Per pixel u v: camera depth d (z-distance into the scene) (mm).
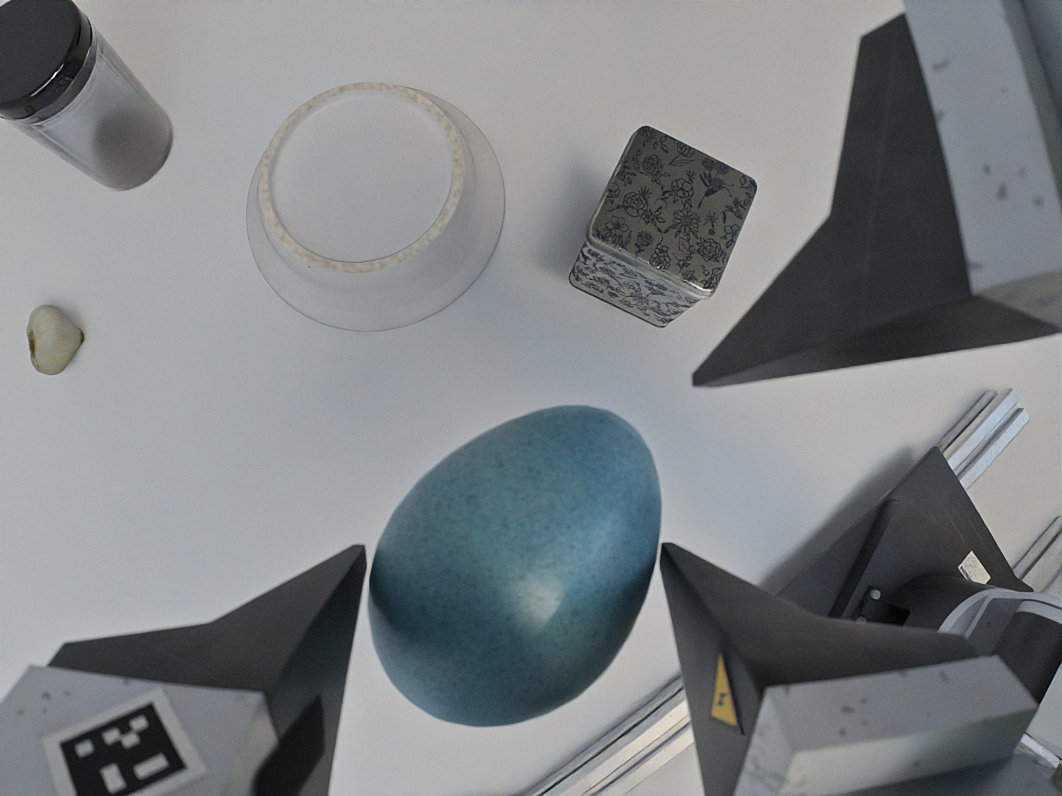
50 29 286
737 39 463
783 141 457
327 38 440
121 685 74
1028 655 251
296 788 83
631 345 435
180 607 399
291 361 419
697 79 457
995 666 78
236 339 417
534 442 131
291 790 81
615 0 458
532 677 118
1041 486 449
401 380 423
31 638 387
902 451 442
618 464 130
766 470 434
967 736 70
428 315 423
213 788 62
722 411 435
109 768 61
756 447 435
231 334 417
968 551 387
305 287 402
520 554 117
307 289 403
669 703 393
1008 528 444
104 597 395
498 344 429
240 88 432
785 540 431
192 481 407
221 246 422
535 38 451
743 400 437
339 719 110
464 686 118
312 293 404
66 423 403
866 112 73
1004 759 73
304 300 411
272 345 419
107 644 84
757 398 438
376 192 386
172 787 60
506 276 433
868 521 399
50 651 387
